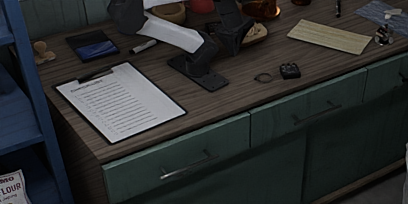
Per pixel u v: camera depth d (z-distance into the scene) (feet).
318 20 7.864
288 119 7.060
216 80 6.796
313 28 7.686
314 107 7.208
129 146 6.024
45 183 7.017
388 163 9.366
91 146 5.977
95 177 6.247
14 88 6.400
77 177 6.907
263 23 7.701
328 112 7.162
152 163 6.210
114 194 6.163
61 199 6.627
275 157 7.492
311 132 7.723
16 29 5.176
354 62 7.318
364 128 8.380
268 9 7.657
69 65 6.786
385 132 8.764
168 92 6.631
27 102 6.273
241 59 7.152
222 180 7.163
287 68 7.019
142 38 7.251
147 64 6.926
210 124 7.098
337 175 8.713
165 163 6.320
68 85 6.536
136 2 5.791
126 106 6.396
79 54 6.876
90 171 6.307
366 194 9.420
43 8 6.904
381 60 8.270
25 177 7.050
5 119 6.077
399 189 9.556
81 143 6.111
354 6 8.175
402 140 9.188
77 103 6.357
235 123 6.573
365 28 7.838
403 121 8.870
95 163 6.008
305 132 7.539
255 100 6.674
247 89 6.789
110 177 5.991
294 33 7.563
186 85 6.739
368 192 9.452
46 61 6.768
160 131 6.208
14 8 5.059
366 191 9.463
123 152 5.991
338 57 7.356
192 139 6.337
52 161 6.230
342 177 8.826
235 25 6.553
